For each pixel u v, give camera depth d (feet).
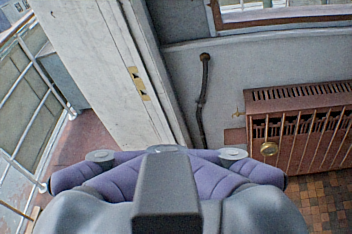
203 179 0.358
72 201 0.241
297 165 3.941
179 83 3.434
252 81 3.265
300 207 4.185
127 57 2.639
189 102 3.701
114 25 2.340
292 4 8.989
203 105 3.720
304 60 2.884
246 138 3.761
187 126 4.124
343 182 4.198
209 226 0.198
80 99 7.347
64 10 2.488
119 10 2.161
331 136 3.265
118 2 2.126
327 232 3.668
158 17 2.716
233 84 3.345
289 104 2.989
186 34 2.858
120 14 2.194
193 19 2.696
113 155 0.438
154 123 3.467
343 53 2.689
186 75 3.313
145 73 2.733
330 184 4.276
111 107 3.697
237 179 0.336
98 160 0.416
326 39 2.593
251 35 2.680
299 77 3.103
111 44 2.826
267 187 0.265
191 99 3.649
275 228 0.217
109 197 0.312
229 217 0.222
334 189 4.174
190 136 4.293
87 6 2.448
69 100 7.434
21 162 5.571
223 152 0.456
